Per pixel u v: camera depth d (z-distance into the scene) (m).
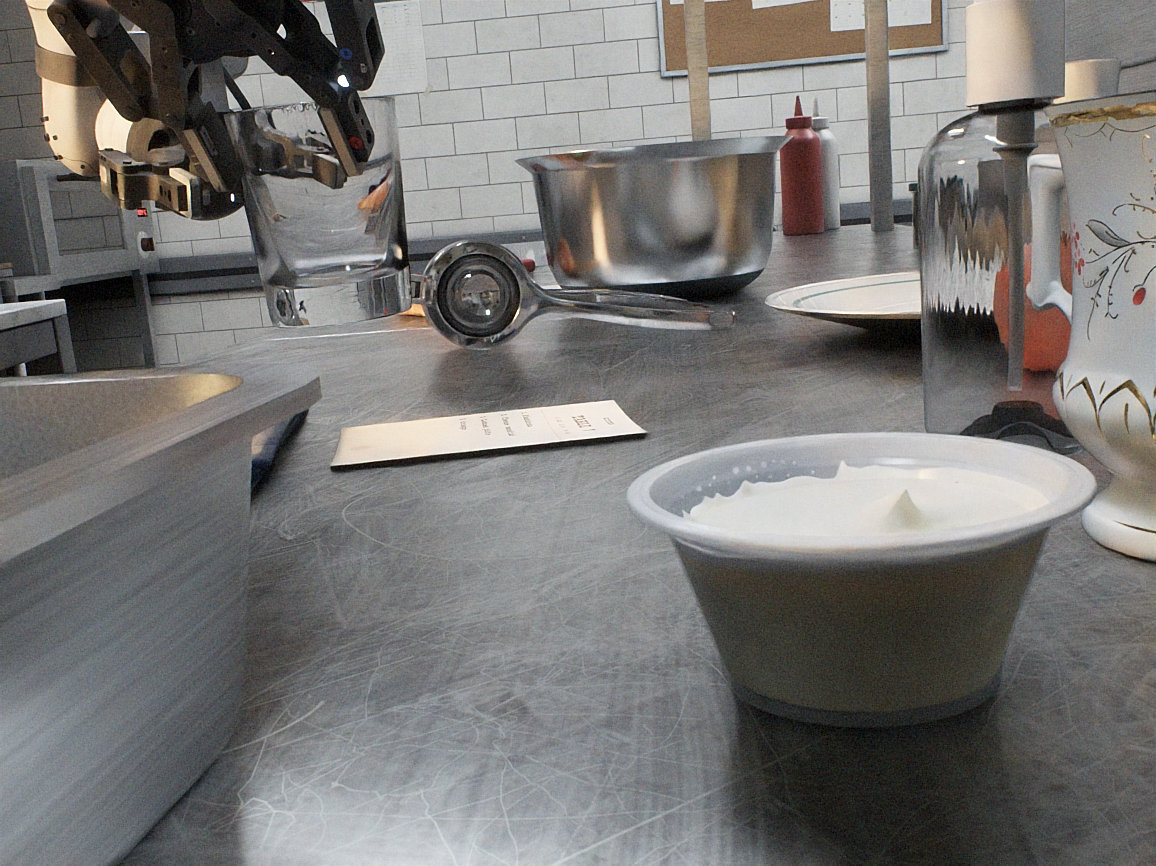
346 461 0.457
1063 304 0.325
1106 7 1.307
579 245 0.994
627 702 0.224
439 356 0.766
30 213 3.208
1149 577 0.267
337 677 0.247
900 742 0.199
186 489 0.187
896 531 0.214
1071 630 0.241
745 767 0.195
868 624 0.196
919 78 3.710
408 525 0.362
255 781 0.205
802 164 1.939
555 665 0.244
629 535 0.332
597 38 3.755
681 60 3.741
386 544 0.343
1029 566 0.205
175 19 0.502
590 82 3.783
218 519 0.200
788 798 0.184
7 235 3.208
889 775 0.189
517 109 3.815
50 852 0.156
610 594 0.284
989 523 0.188
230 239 3.962
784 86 3.743
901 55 3.701
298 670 0.253
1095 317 0.278
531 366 0.685
